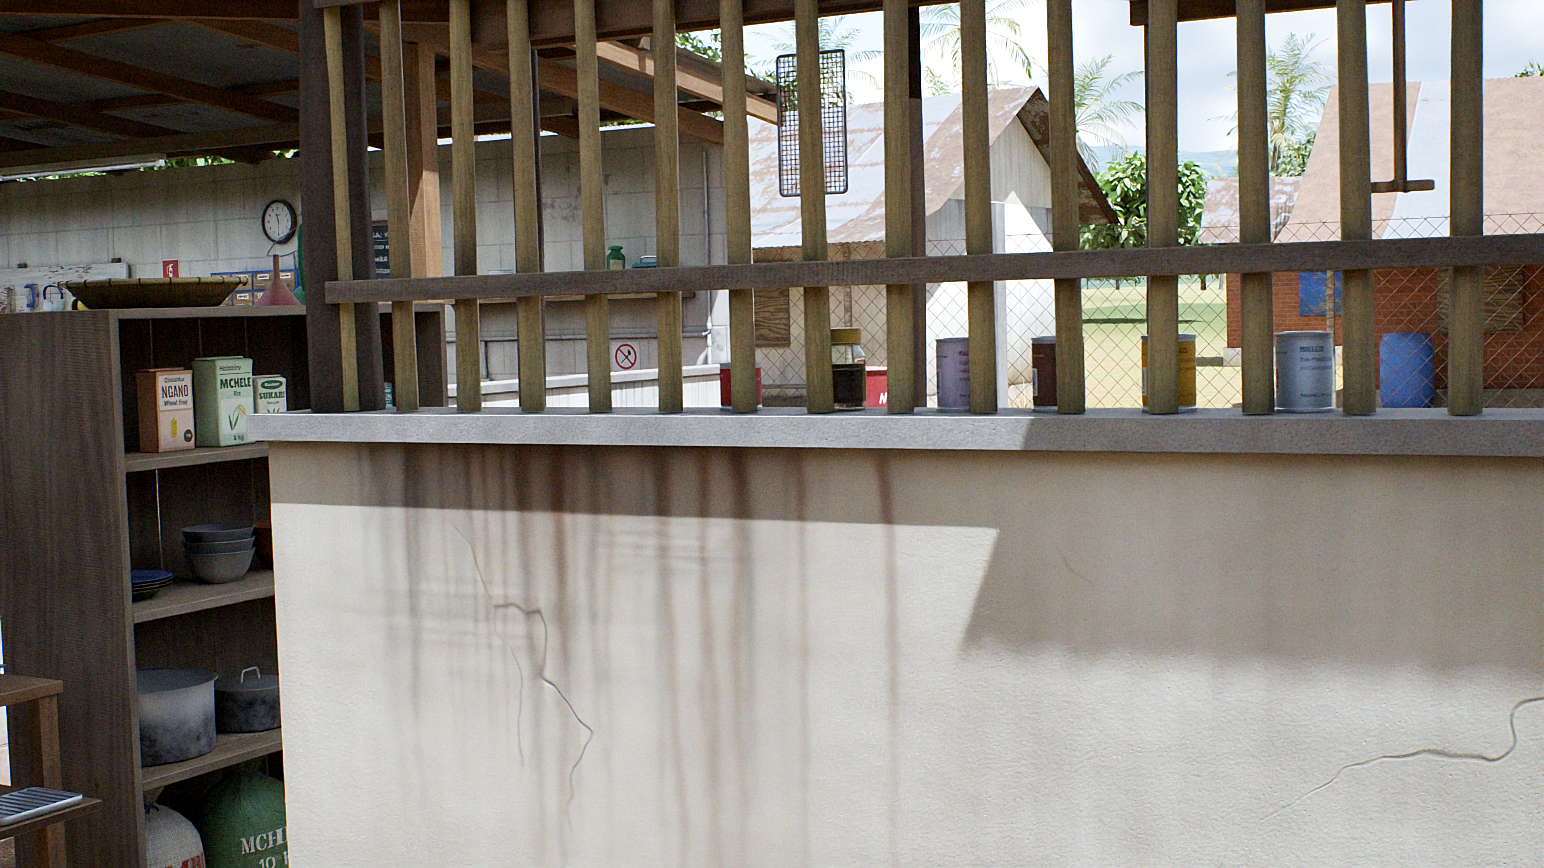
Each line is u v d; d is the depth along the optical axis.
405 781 2.534
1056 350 2.090
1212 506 1.975
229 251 10.985
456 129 2.457
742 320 2.274
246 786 4.437
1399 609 1.889
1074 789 2.072
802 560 2.215
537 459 2.389
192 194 11.096
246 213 10.899
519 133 2.410
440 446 2.463
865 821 2.200
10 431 4.046
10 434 4.047
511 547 2.419
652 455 2.305
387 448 2.506
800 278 2.210
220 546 4.313
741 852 2.285
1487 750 1.858
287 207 10.702
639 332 9.656
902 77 2.155
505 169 9.988
